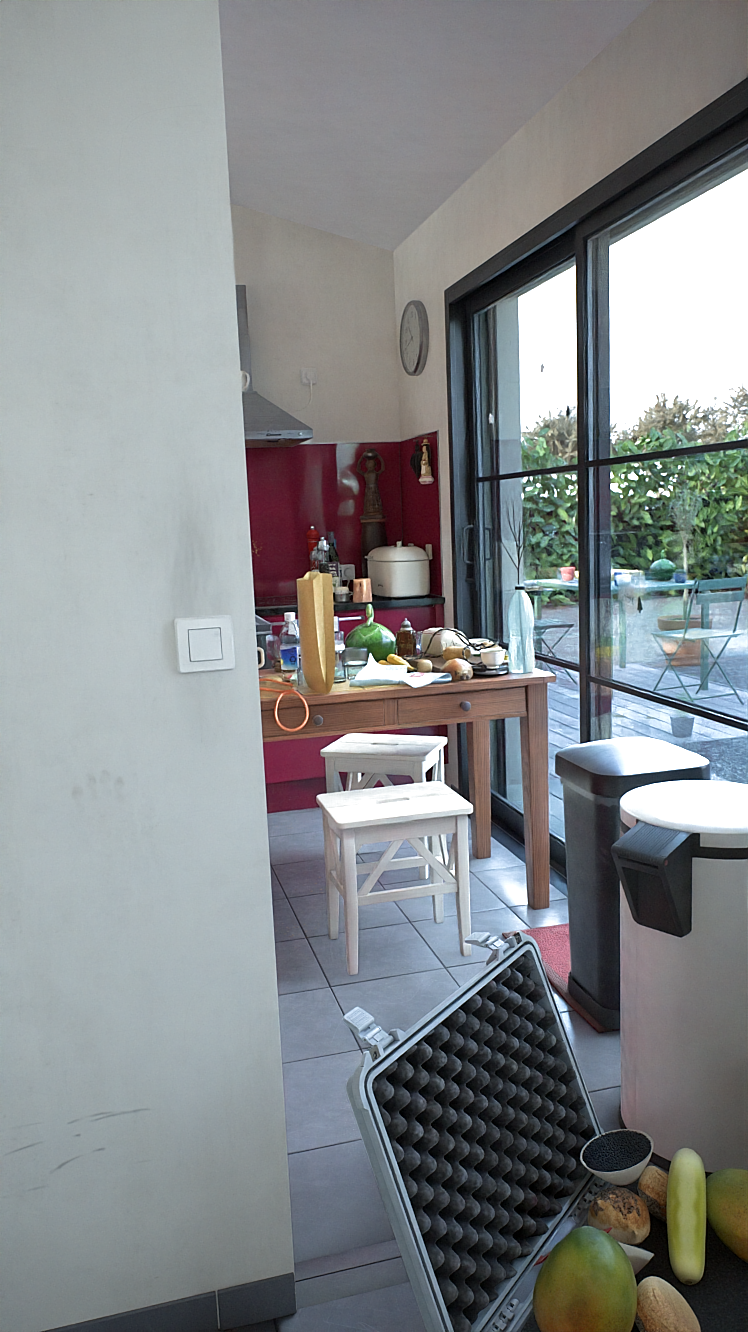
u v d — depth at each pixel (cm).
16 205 126.3
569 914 251.5
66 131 126.6
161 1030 146.4
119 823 140.6
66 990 141.9
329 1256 169.8
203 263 133.1
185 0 128.1
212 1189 152.0
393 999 259.1
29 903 138.9
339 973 275.2
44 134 126.0
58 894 139.7
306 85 317.2
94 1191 147.2
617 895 231.6
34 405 130.1
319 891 336.4
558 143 293.7
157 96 128.8
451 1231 133.3
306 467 461.7
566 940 288.2
